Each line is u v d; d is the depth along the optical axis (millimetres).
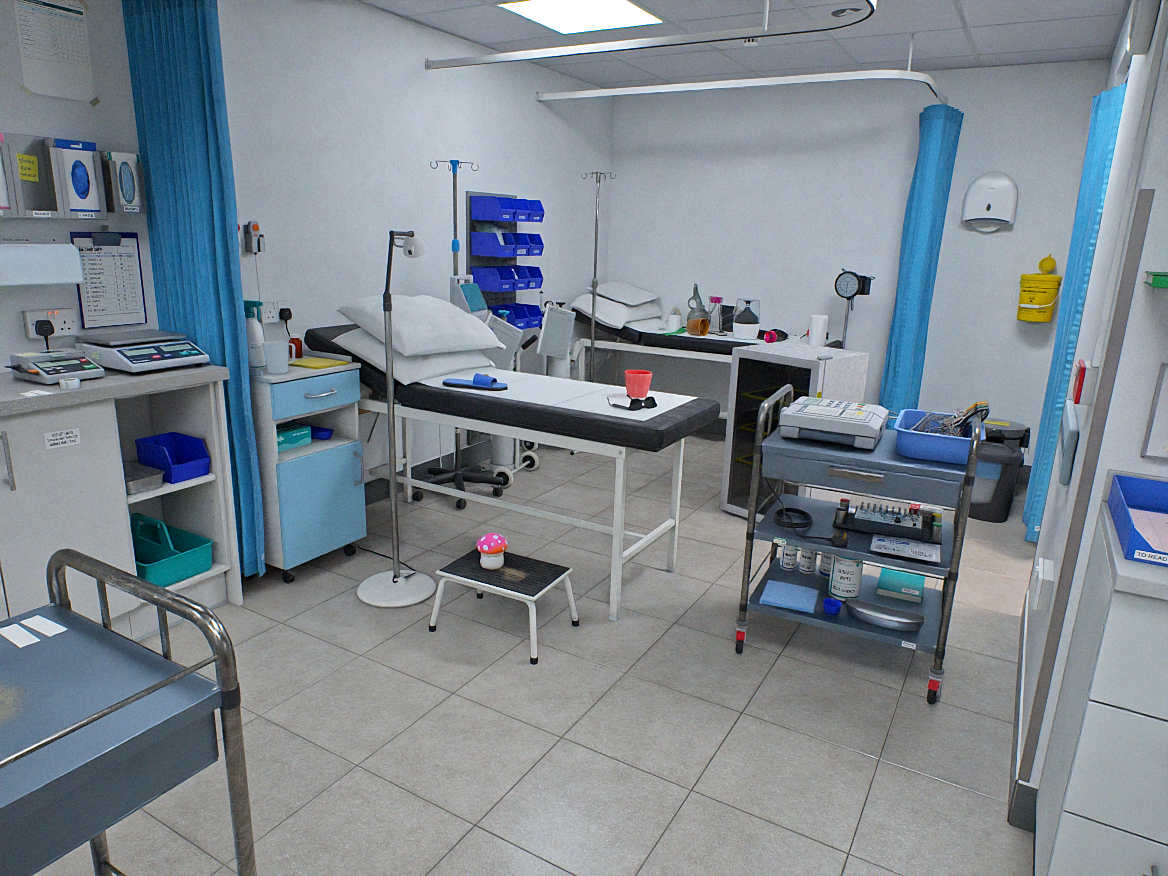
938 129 4148
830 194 4806
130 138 2650
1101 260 2220
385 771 2013
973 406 2477
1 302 2394
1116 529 1468
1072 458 1927
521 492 4185
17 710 933
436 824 1839
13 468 2128
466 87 4077
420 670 2477
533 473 4518
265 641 2619
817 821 1886
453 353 3356
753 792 1978
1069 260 3392
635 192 5466
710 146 5126
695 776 2030
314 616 2796
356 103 3466
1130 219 1620
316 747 2097
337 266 3519
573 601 2757
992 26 3465
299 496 2960
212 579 2809
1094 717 1356
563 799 1934
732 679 2481
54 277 2413
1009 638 2791
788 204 4948
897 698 2404
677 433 2670
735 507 3908
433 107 3890
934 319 4652
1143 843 1357
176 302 2719
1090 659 1400
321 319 3487
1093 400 1721
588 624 2801
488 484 4299
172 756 960
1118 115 3008
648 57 4300
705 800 1945
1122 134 2272
